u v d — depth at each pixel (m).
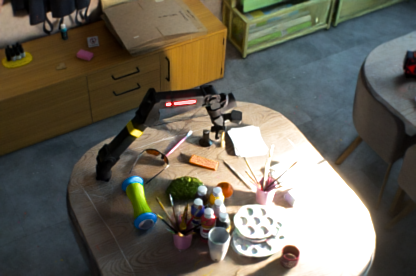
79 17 3.759
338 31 4.520
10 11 3.494
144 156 2.600
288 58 4.284
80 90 3.549
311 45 4.394
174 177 2.526
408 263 3.163
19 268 3.068
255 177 2.385
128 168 2.551
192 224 2.254
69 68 3.510
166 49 3.680
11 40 3.623
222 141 2.637
